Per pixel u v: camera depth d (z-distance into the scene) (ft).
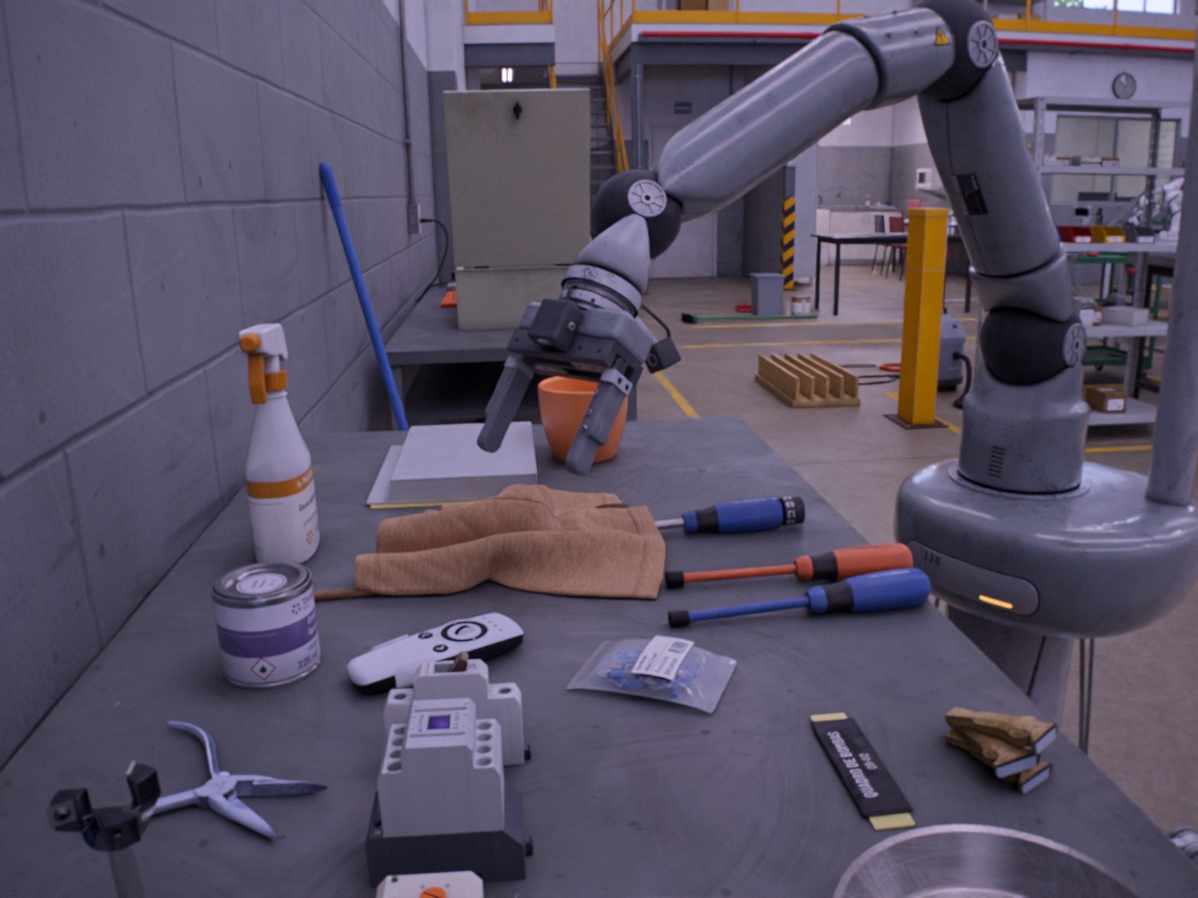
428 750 1.476
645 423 4.650
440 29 15.997
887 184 48.437
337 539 3.163
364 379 8.061
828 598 2.497
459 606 2.632
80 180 2.700
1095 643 7.914
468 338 8.566
